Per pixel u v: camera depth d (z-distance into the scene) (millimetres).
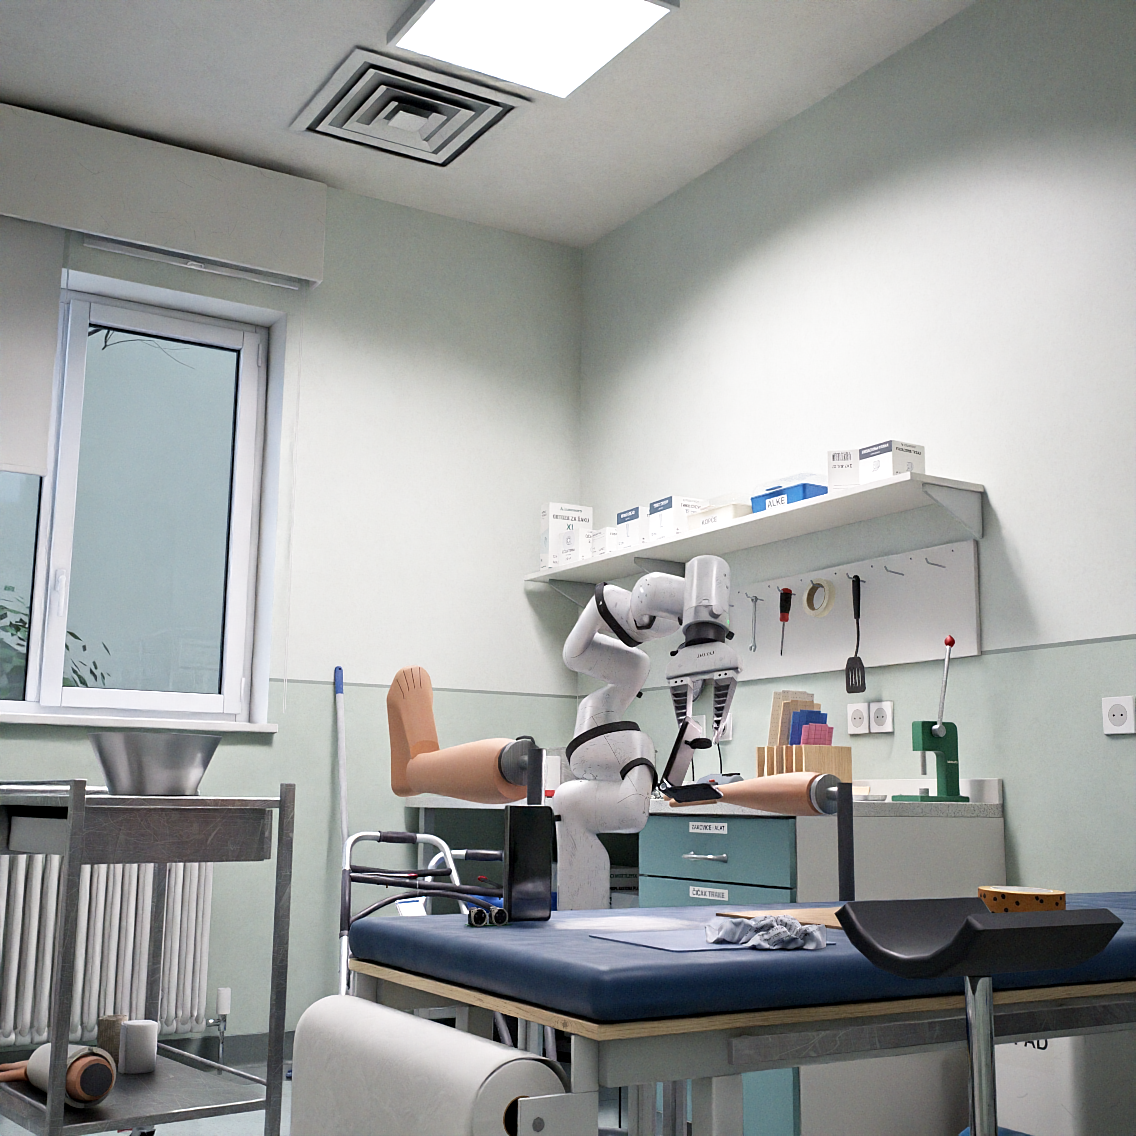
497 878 4911
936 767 3471
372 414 4913
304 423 4775
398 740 2514
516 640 5086
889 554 3840
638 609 2363
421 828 4711
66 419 4512
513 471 5181
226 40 4004
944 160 3806
